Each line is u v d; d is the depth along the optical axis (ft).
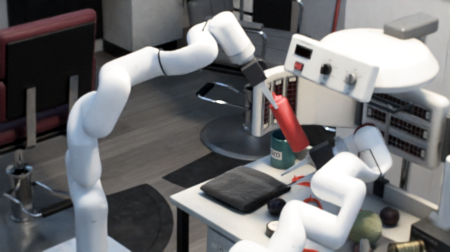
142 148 16.623
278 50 15.901
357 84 8.325
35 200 14.717
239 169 10.195
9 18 18.905
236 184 9.884
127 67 8.465
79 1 19.917
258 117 9.987
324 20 19.353
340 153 8.555
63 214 14.353
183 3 20.317
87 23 12.331
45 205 14.554
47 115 12.934
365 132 8.812
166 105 18.293
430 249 8.977
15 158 13.639
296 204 8.126
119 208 14.694
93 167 8.863
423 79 8.616
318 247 9.055
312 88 10.204
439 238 8.877
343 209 8.039
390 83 8.488
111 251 9.963
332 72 8.519
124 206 14.752
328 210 9.685
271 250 7.806
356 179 8.167
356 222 8.949
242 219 9.490
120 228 14.168
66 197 15.025
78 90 12.784
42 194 15.011
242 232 9.269
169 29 20.461
